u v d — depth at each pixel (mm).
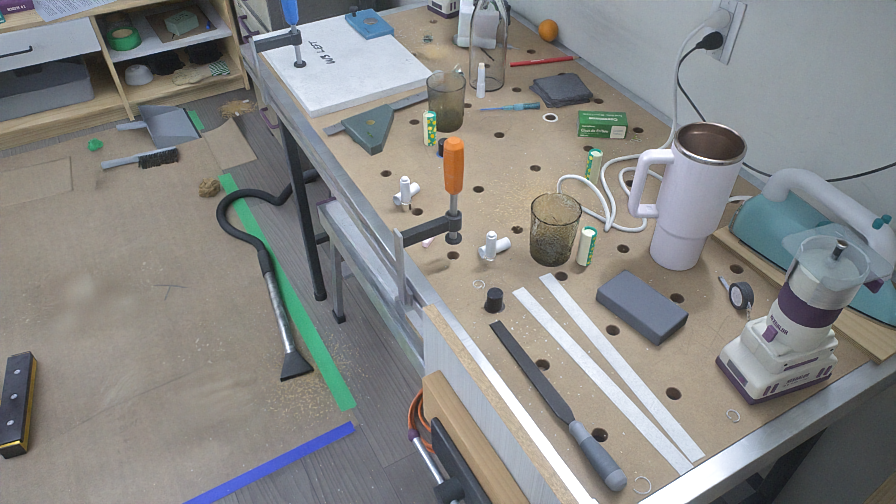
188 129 2919
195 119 2979
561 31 1634
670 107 1402
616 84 1503
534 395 918
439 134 1364
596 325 1006
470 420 891
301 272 2306
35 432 1869
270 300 2214
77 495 1738
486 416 845
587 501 811
